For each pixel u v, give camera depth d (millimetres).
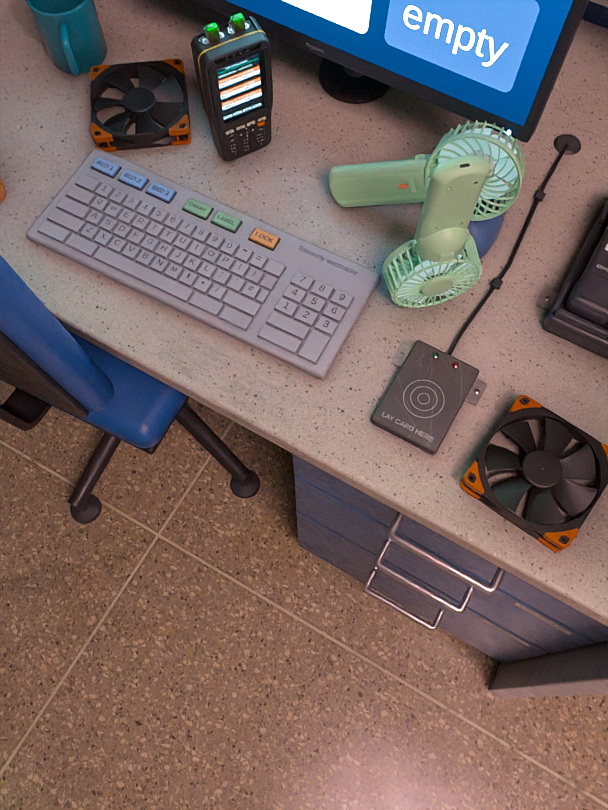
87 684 1384
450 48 744
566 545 716
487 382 811
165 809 1306
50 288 858
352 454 779
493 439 786
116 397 1034
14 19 1022
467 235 758
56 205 889
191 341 831
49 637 1417
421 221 716
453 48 742
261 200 906
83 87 976
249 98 857
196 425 1468
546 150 935
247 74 825
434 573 1038
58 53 953
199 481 1535
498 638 1175
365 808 1306
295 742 1346
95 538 1490
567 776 1325
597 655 899
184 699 1374
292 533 1493
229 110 858
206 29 779
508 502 738
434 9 721
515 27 694
